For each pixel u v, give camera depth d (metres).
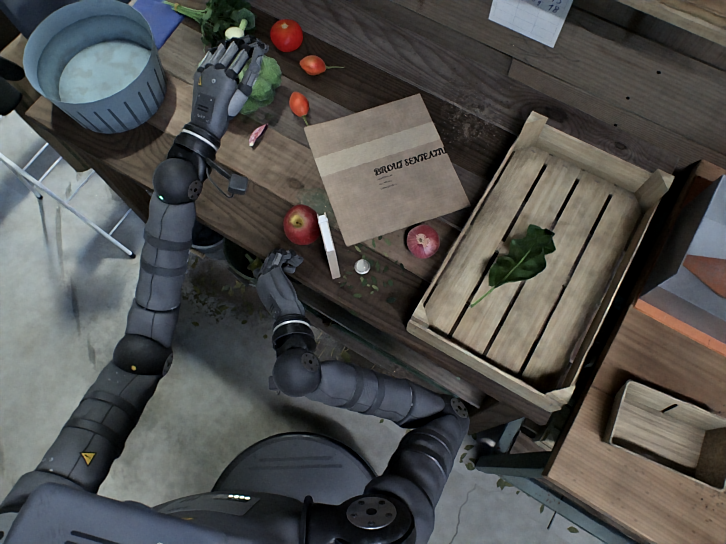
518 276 0.984
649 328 1.014
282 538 0.623
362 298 1.068
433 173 1.149
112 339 1.940
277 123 1.203
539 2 1.027
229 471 1.536
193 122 0.823
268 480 1.525
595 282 1.056
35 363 1.919
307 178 1.157
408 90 1.223
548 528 1.714
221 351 1.916
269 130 1.198
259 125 1.203
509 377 0.929
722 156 1.100
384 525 0.637
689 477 0.864
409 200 1.130
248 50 0.795
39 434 1.839
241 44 0.808
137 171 1.172
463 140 1.178
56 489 0.456
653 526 0.906
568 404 1.605
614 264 1.067
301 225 1.063
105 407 0.802
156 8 1.306
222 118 0.810
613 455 0.944
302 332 0.813
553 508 1.543
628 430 0.955
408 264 1.088
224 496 0.768
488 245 1.087
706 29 0.724
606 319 1.695
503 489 1.748
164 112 1.220
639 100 1.094
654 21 0.938
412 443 0.829
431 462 0.793
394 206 1.127
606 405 0.971
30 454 1.819
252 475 1.531
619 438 0.951
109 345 1.933
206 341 1.929
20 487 0.700
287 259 0.935
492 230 1.097
